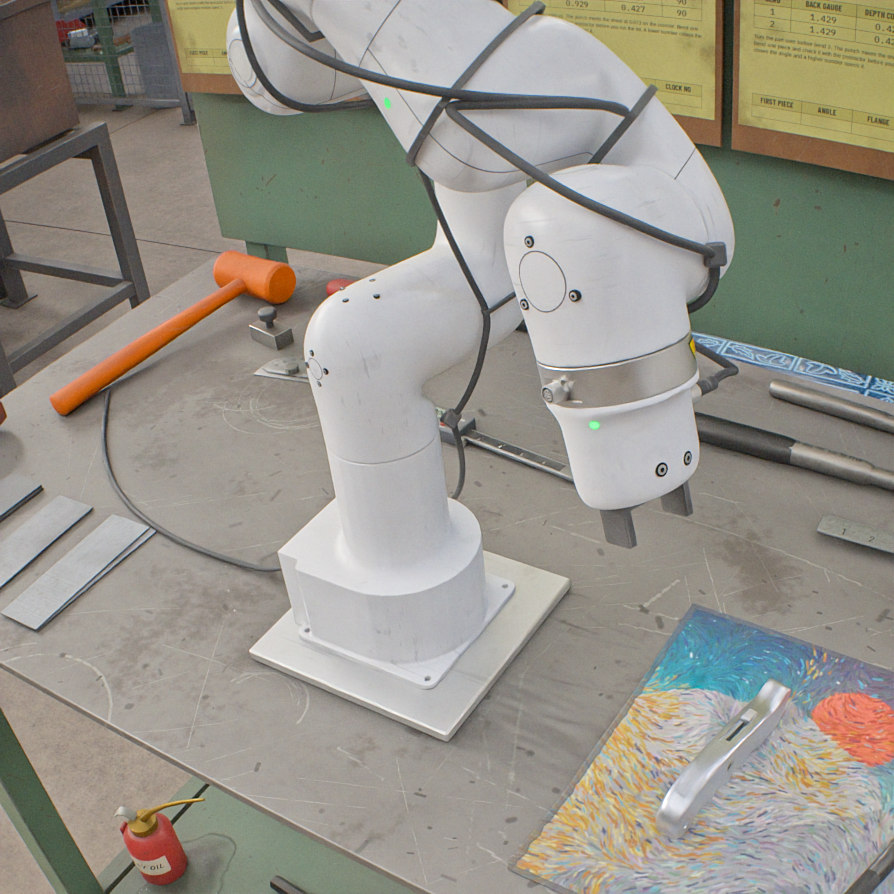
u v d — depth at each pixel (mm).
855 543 920
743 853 711
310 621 862
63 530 1034
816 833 715
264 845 1617
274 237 1409
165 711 853
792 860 702
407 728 819
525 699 829
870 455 1008
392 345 691
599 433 524
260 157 1329
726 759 722
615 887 703
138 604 949
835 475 977
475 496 1012
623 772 769
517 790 768
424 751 801
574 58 498
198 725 840
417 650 835
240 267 1324
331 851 1600
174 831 1563
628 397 507
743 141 957
